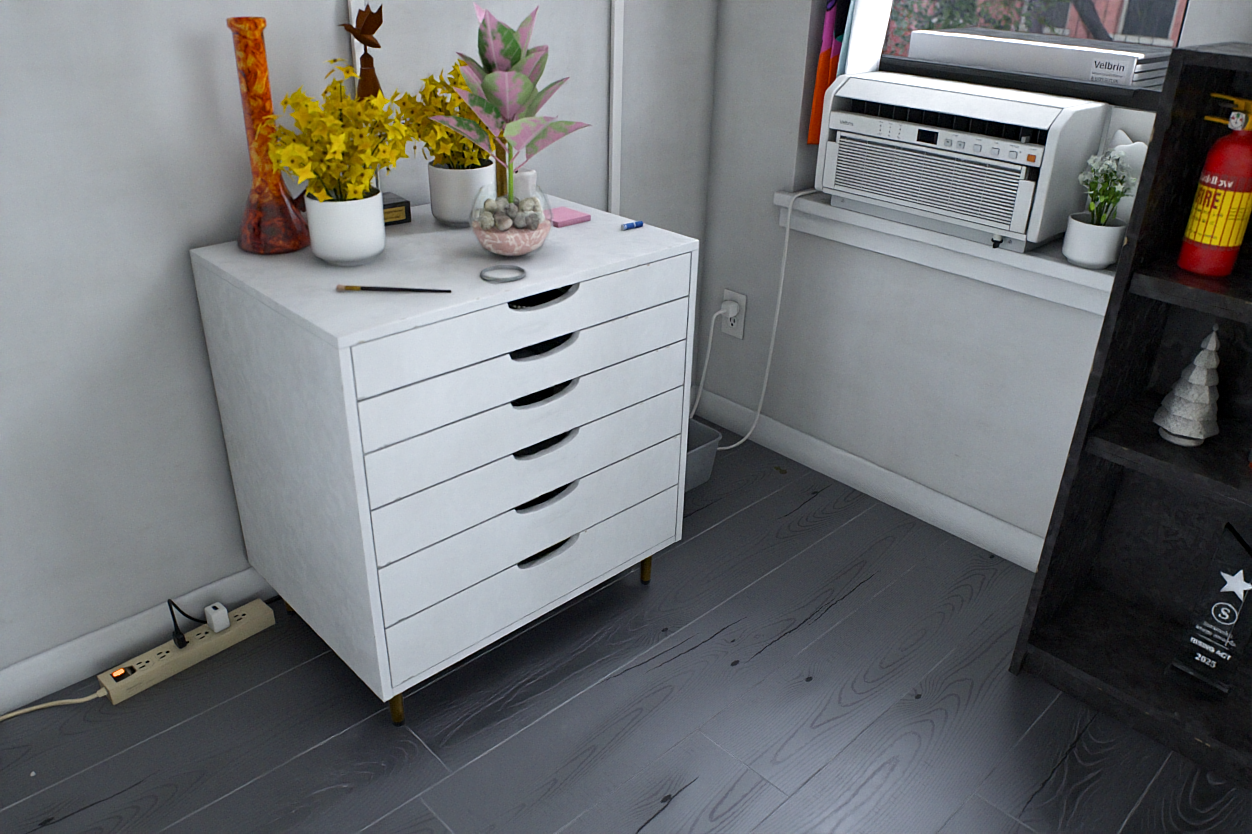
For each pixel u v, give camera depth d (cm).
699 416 255.4
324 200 142.7
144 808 136.0
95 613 157.6
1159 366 158.7
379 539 130.9
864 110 189.6
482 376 133.8
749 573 192.5
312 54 151.0
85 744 146.4
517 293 132.9
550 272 139.3
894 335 203.6
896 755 149.6
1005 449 192.2
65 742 146.6
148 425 153.2
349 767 144.5
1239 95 138.1
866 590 188.3
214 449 162.9
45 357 138.4
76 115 130.3
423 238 153.3
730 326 237.3
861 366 212.4
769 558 197.3
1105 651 161.7
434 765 145.5
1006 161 172.0
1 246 129.3
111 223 138.6
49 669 154.3
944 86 182.6
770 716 156.8
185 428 157.9
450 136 158.1
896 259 197.5
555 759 147.3
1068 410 179.8
